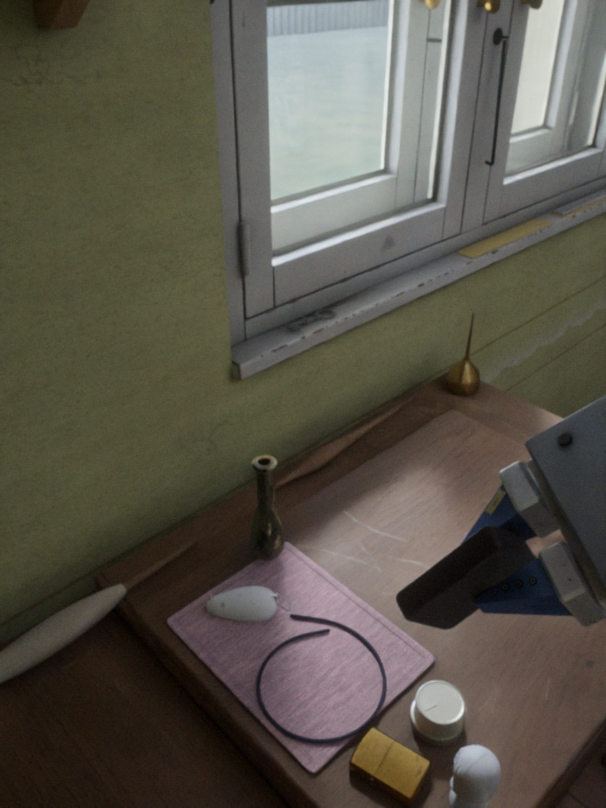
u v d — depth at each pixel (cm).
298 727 57.5
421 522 78.3
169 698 64.3
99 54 55.0
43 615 75.7
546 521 30.9
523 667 62.6
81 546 75.4
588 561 27.6
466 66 91.4
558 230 119.4
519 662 63.1
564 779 56.1
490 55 93.9
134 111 59.1
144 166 61.9
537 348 136.9
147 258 66.1
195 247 69.5
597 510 27.4
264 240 79.6
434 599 29.2
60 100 54.4
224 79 67.2
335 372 94.2
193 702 64.0
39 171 55.6
